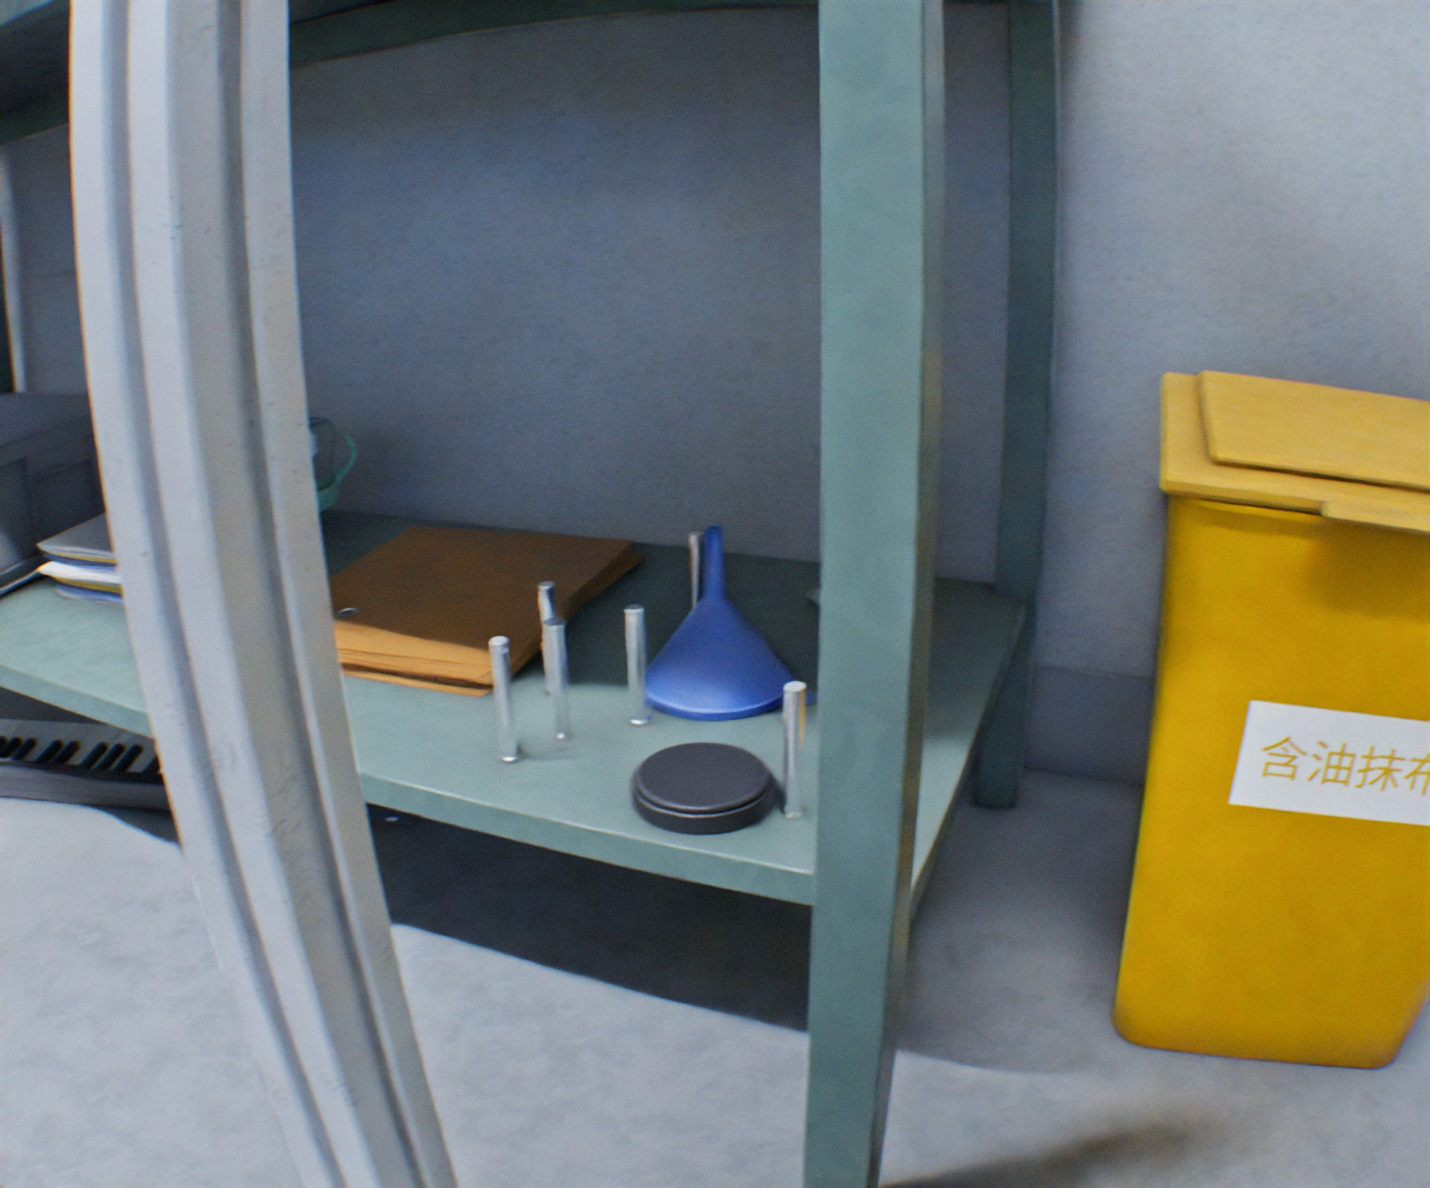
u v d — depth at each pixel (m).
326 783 0.289
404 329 1.260
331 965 0.295
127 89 0.215
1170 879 0.707
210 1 0.205
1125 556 1.060
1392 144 0.826
